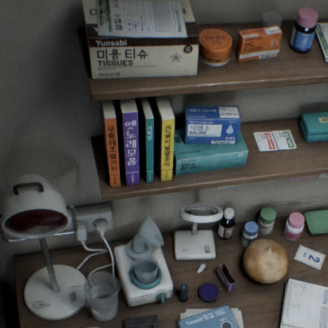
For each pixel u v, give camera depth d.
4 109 1.199
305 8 1.115
